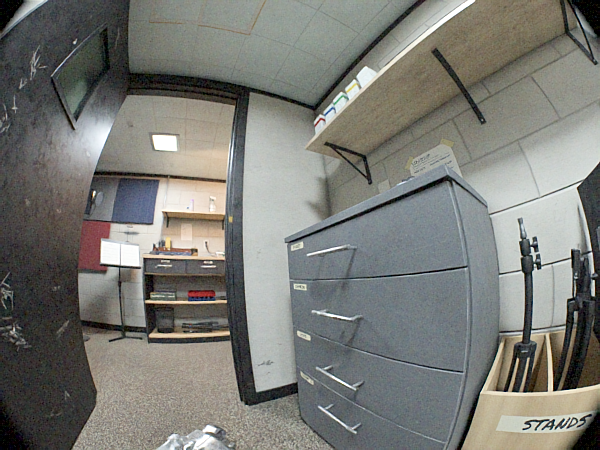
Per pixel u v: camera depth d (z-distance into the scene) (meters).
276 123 1.265
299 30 0.811
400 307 0.322
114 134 1.289
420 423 0.206
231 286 0.888
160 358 1.133
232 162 1.045
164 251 1.817
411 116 0.685
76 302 0.525
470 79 0.418
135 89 0.854
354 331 0.421
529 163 0.313
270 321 0.929
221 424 0.546
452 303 0.234
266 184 1.113
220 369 1.134
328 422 0.441
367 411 0.329
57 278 0.375
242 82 1.178
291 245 0.740
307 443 0.454
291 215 1.141
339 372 0.444
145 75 0.851
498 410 0.130
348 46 0.922
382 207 0.382
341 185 1.191
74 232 0.534
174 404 0.615
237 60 0.983
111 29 0.314
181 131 1.561
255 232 1.014
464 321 0.209
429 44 0.342
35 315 0.197
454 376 0.193
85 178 0.597
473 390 0.201
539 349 0.199
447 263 0.252
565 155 0.182
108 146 1.405
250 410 0.686
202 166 2.230
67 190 0.454
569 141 0.156
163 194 2.199
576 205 0.166
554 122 0.191
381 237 0.381
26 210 0.209
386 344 0.335
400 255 0.337
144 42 0.623
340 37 0.857
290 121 1.332
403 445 0.209
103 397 0.419
